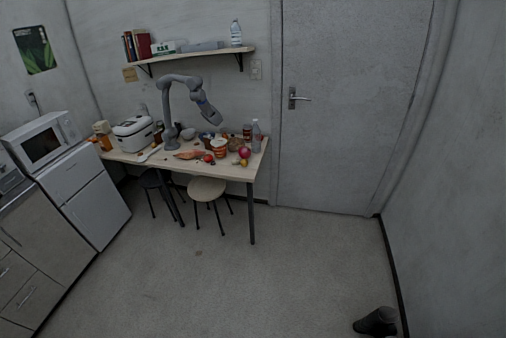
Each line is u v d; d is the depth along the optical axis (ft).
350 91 3.267
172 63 3.977
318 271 3.757
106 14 3.630
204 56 3.703
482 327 1.075
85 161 3.794
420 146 3.155
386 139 3.517
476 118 1.777
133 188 6.628
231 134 4.394
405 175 3.633
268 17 2.970
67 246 3.311
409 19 2.257
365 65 2.925
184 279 3.830
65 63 4.164
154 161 3.797
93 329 2.734
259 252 4.333
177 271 3.996
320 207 5.114
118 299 3.349
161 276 3.881
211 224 5.149
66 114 3.453
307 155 4.326
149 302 3.354
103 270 3.917
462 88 2.016
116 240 4.710
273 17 2.912
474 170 1.783
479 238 1.523
